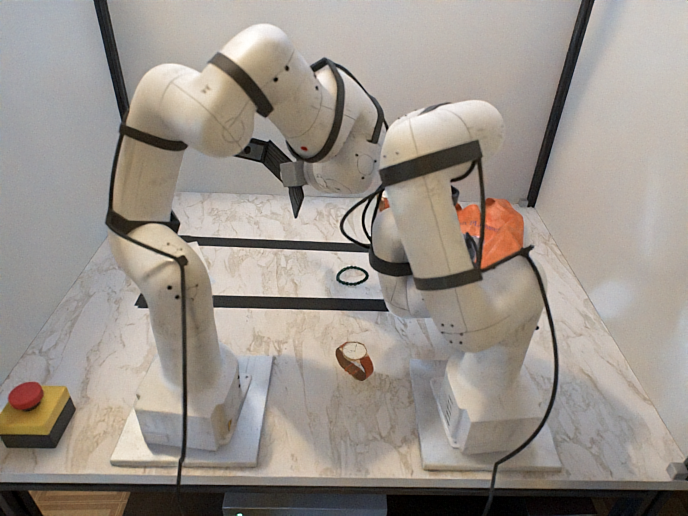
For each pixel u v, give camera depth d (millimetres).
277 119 608
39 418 682
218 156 556
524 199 1342
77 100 990
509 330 579
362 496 1148
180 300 598
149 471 686
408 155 518
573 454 740
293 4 1067
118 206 642
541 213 1297
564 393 832
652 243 836
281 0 1062
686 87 766
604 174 995
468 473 707
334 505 1128
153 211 662
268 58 537
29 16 831
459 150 533
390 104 1196
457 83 1169
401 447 735
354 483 703
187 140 548
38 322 883
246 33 544
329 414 776
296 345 891
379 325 943
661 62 828
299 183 799
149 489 722
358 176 719
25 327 846
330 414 776
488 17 1088
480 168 547
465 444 701
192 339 643
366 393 812
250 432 729
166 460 687
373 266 728
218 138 534
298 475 692
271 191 1326
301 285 1028
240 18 1081
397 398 807
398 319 959
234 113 534
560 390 837
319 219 1242
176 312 607
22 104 820
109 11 1069
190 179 1302
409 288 729
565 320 981
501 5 1075
